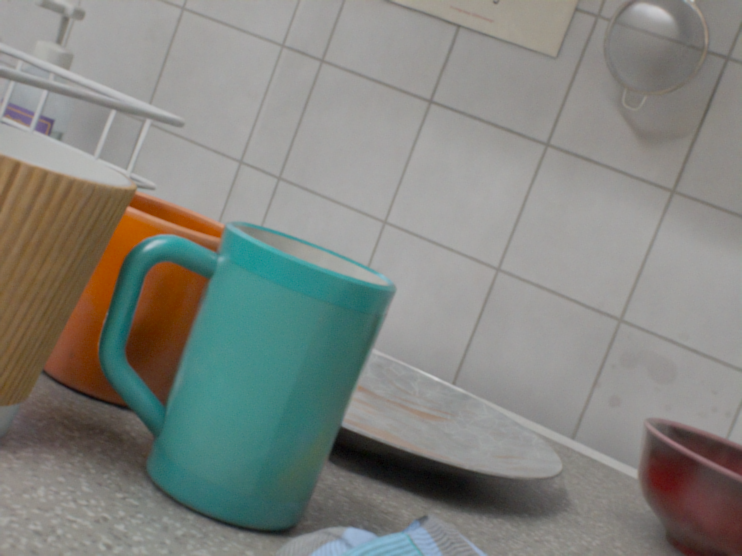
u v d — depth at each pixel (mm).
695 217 919
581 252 948
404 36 1004
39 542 423
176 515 495
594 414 942
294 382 495
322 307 491
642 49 860
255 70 1051
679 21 853
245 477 500
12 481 467
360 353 510
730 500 708
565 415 949
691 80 923
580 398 946
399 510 617
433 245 991
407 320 997
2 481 463
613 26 871
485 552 603
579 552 667
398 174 1003
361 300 498
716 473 709
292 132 1037
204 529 492
